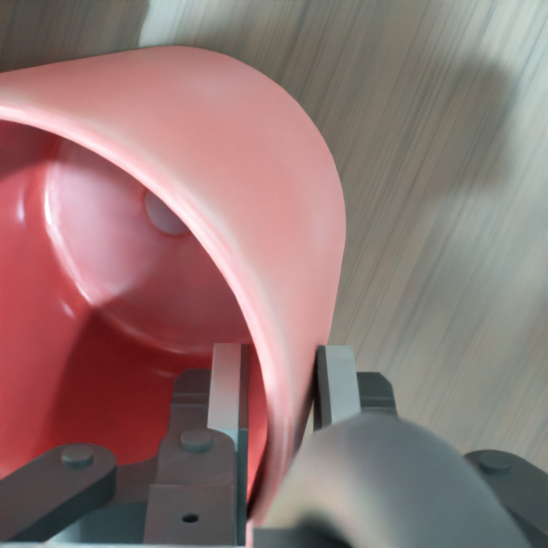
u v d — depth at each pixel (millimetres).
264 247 235
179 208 223
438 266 318
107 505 211
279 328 228
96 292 341
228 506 193
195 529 187
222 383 242
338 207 304
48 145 327
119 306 340
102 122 226
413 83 304
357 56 305
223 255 224
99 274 338
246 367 248
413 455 69
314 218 273
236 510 226
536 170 302
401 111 307
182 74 276
